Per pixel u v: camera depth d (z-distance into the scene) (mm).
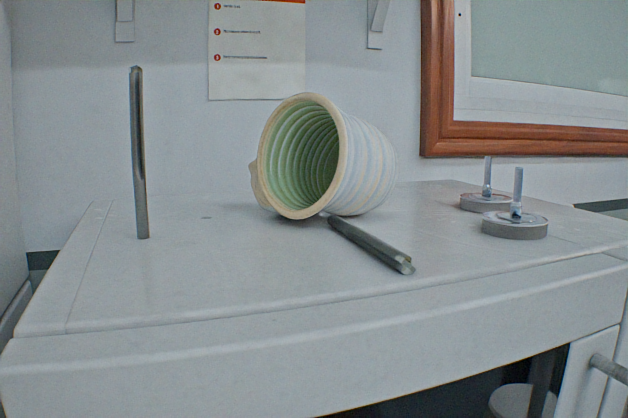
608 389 278
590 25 866
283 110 358
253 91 588
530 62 819
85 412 153
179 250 286
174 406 166
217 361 169
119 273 241
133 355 159
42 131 505
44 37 483
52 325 175
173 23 537
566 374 251
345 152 310
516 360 230
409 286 232
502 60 794
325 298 216
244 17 564
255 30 573
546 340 235
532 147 753
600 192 874
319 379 186
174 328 183
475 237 317
